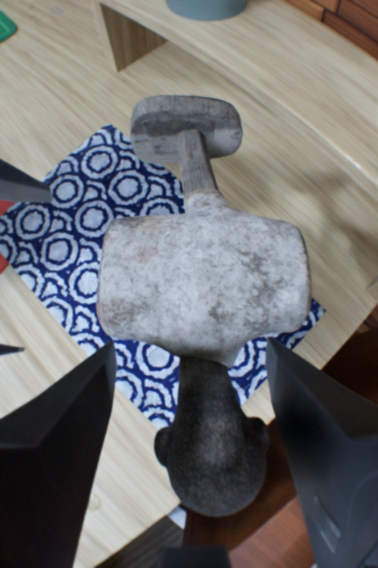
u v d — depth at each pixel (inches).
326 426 3.07
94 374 3.98
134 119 5.58
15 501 2.35
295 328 4.86
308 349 12.65
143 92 15.86
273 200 14.15
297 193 14.19
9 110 16.12
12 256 13.92
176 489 4.04
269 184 14.34
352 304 12.97
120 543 11.15
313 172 14.41
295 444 3.79
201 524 16.26
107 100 15.85
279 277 4.50
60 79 16.43
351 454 2.63
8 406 12.59
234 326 4.52
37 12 18.35
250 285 4.50
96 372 4.03
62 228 14.11
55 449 3.05
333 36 10.08
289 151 14.71
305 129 9.36
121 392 12.58
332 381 3.60
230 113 5.58
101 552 11.06
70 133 15.46
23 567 2.23
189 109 5.42
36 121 15.79
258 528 10.84
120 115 15.57
